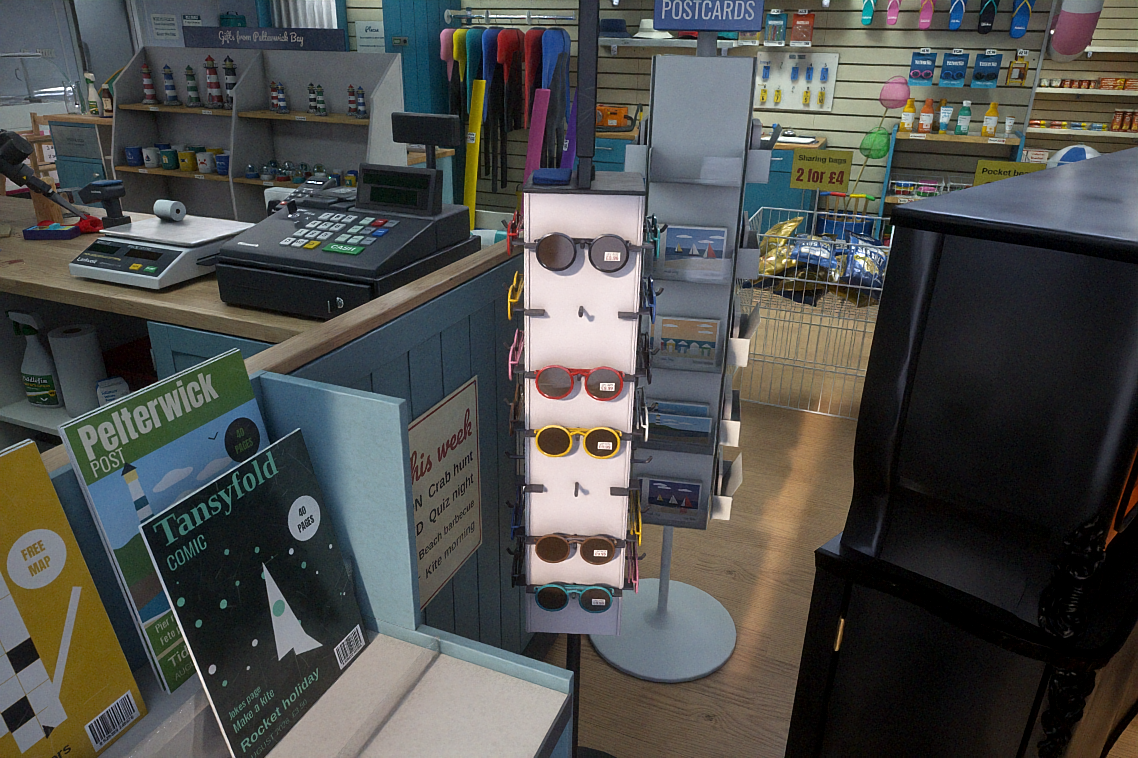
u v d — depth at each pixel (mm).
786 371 3834
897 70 4853
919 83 4681
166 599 777
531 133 3447
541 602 1251
